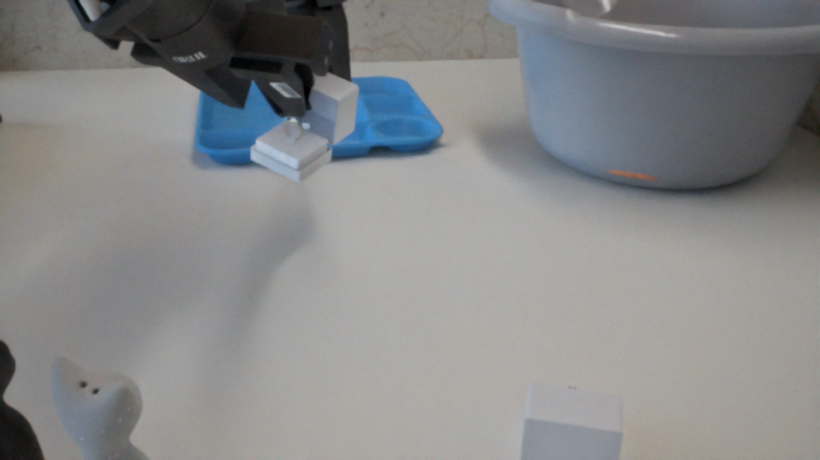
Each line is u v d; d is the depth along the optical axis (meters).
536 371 0.496
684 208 0.721
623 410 0.462
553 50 0.713
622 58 0.665
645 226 0.686
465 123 0.936
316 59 0.424
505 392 0.476
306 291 0.581
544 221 0.694
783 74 0.665
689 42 0.614
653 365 0.503
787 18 0.829
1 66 1.122
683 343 0.525
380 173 0.791
